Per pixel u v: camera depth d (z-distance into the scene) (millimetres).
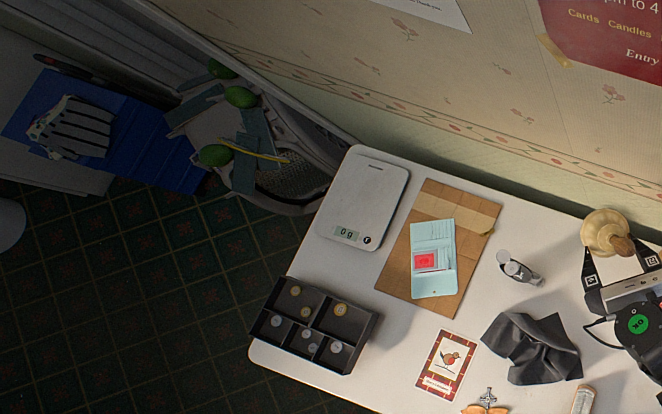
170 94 1551
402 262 909
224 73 1206
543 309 888
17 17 1131
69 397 1591
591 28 333
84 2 1124
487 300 894
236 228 1706
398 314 892
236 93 1160
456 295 893
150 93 1701
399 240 918
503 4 344
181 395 1585
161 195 1739
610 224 568
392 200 921
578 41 356
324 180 1467
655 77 368
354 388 864
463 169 1033
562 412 848
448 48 451
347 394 862
